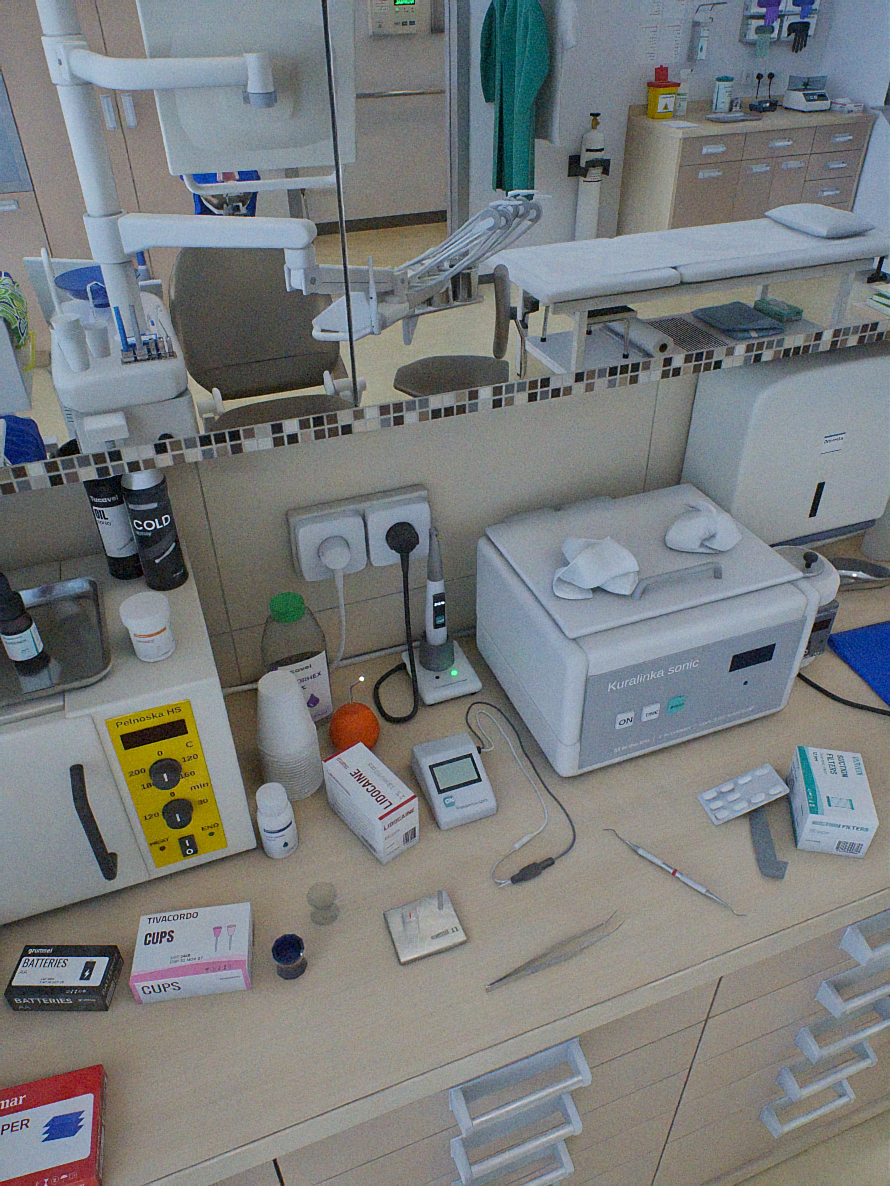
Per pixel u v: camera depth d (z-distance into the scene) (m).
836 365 1.056
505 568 1.033
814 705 1.121
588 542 0.986
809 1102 1.310
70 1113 0.715
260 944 0.860
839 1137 1.520
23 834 0.803
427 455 1.061
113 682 0.784
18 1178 0.678
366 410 0.829
